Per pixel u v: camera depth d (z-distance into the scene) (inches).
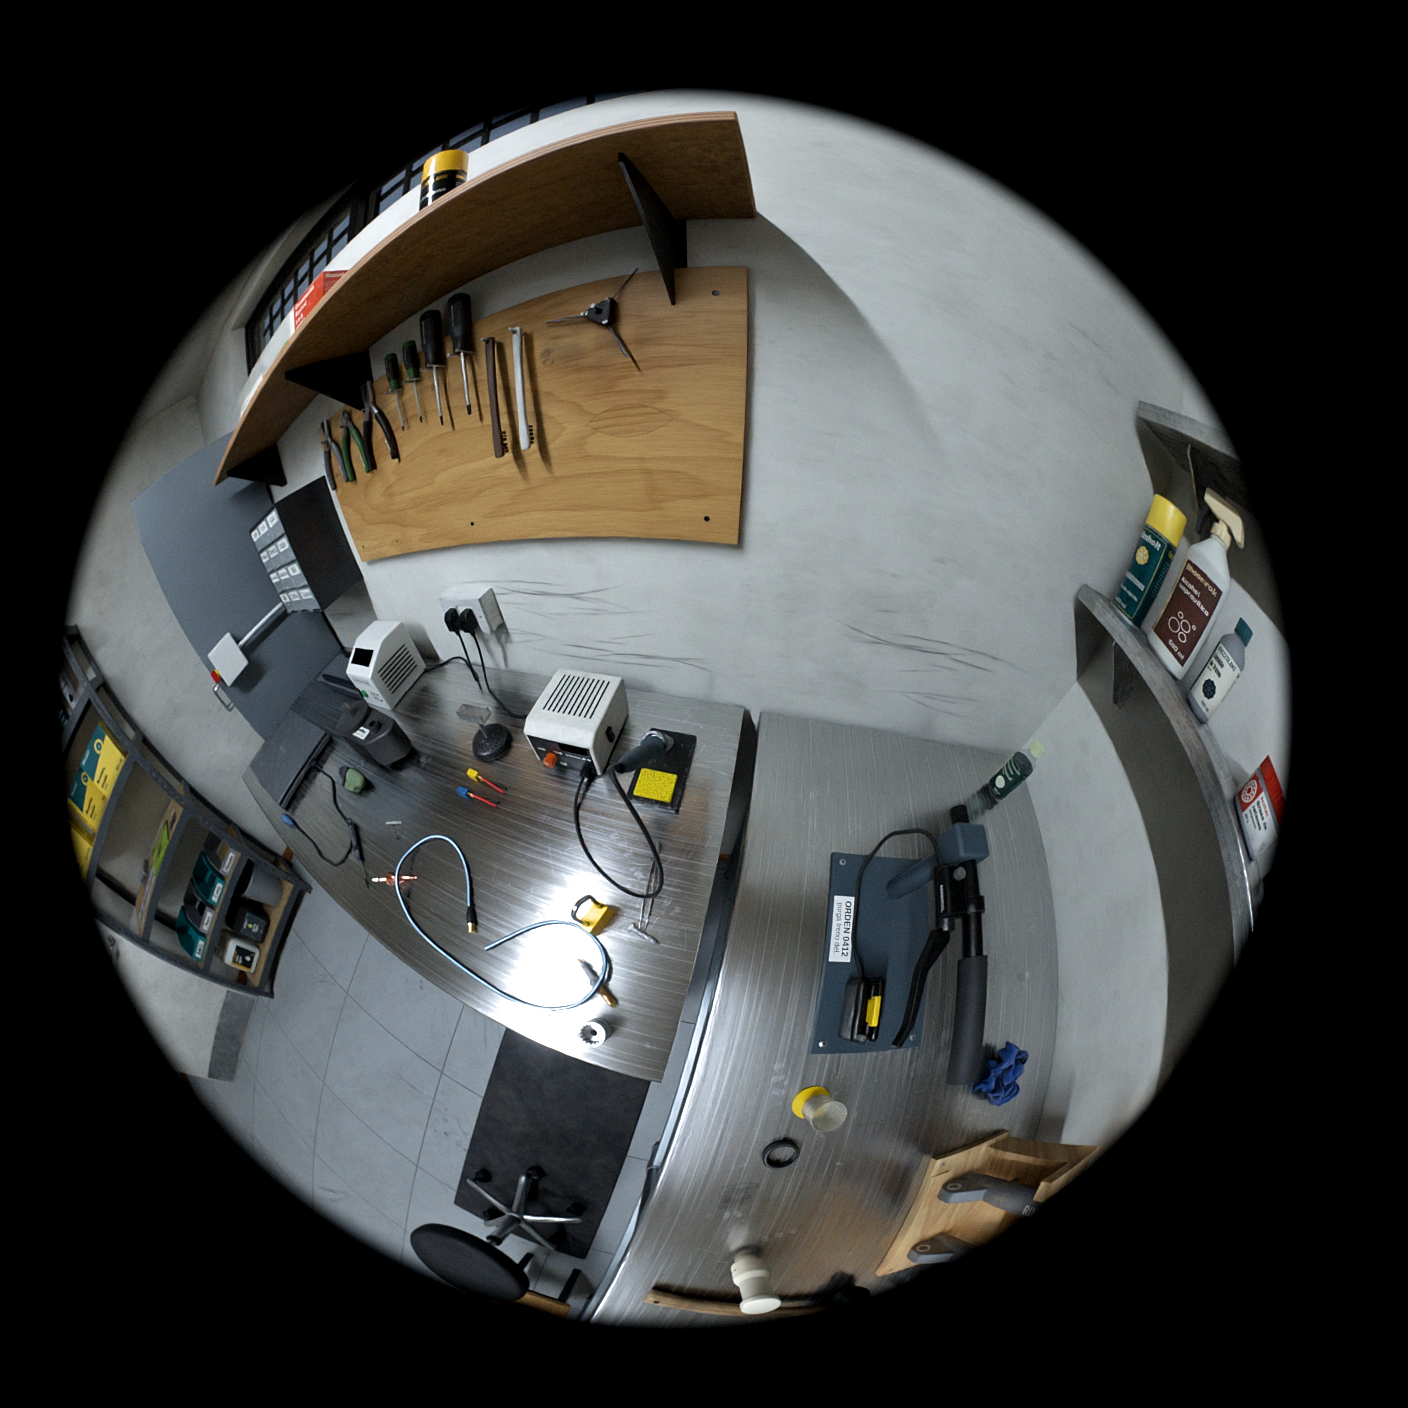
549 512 17.15
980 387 6.93
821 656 20.95
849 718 24.10
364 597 26.89
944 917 8.49
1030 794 18.49
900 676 20.19
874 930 13.94
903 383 8.60
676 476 14.52
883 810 18.94
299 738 21.78
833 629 19.32
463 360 9.77
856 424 10.91
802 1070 9.71
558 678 22.13
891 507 13.21
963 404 8.00
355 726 19.38
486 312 8.38
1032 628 14.08
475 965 13.17
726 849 47.88
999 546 12.03
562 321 8.90
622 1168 17.85
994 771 19.88
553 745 19.92
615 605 21.99
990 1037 7.91
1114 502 6.03
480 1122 19.96
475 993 12.11
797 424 11.79
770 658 22.15
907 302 5.40
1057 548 10.17
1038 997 8.19
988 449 8.94
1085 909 9.11
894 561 15.16
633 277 7.05
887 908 14.62
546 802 20.08
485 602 22.68
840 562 16.25
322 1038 20.14
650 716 24.59
